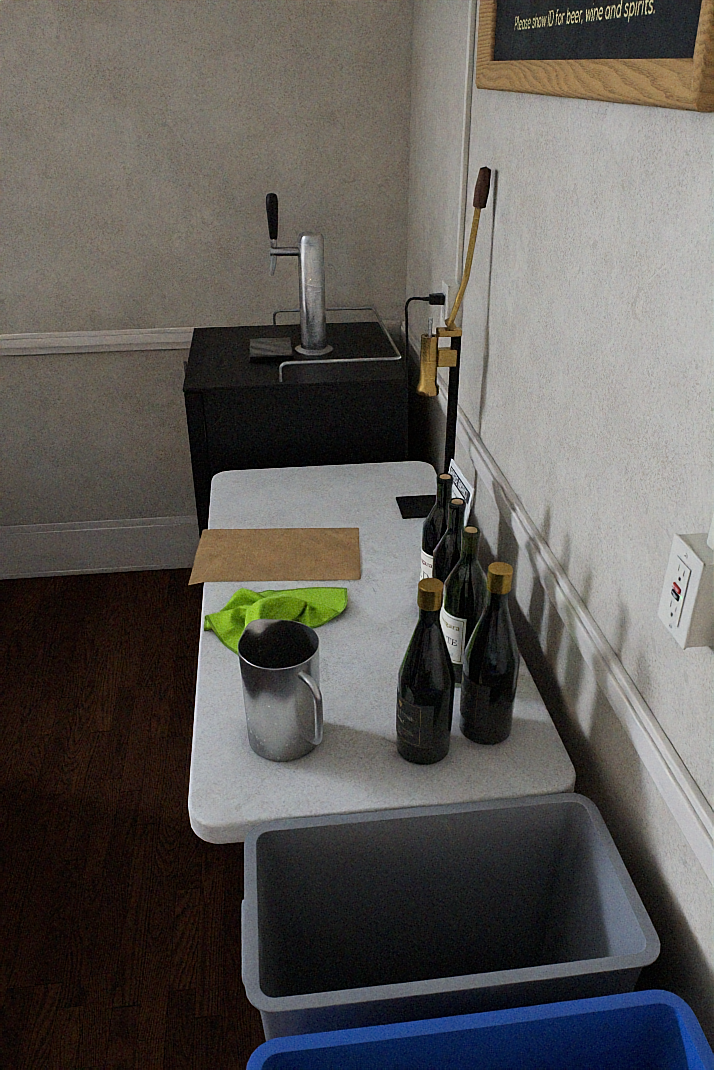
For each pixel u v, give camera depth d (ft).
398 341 9.527
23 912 6.255
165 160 8.307
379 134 8.436
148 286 8.886
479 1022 3.061
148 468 9.906
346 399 7.588
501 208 5.521
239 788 4.154
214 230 8.693
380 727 4.539
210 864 6.653
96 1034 5.456
